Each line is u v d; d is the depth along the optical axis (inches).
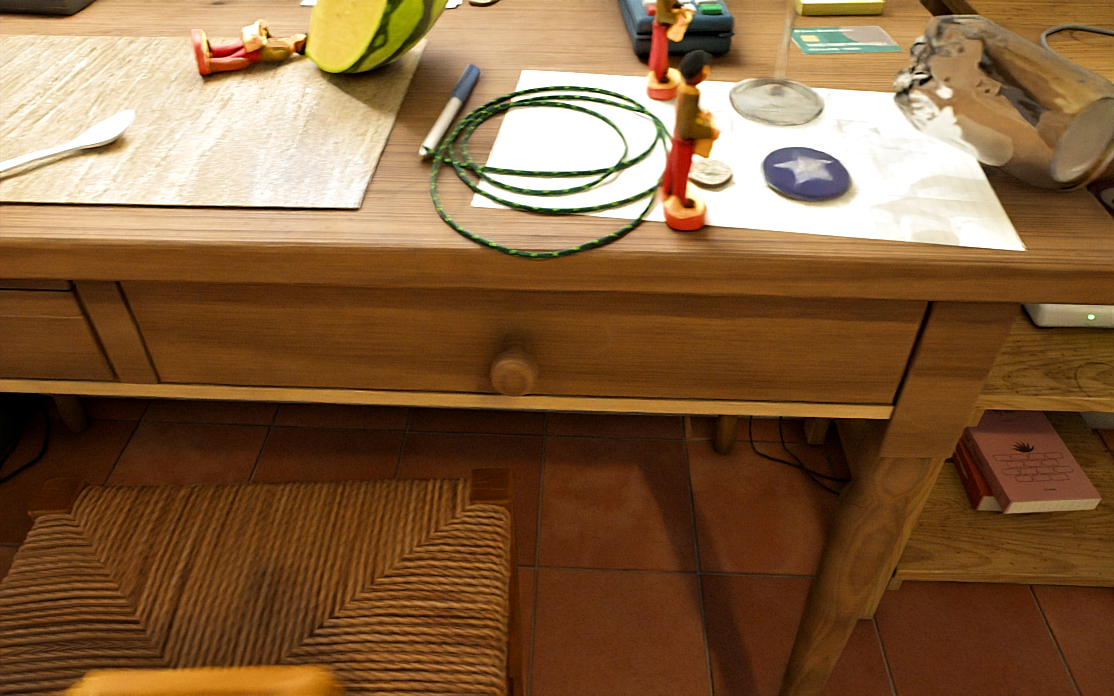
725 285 16.96
